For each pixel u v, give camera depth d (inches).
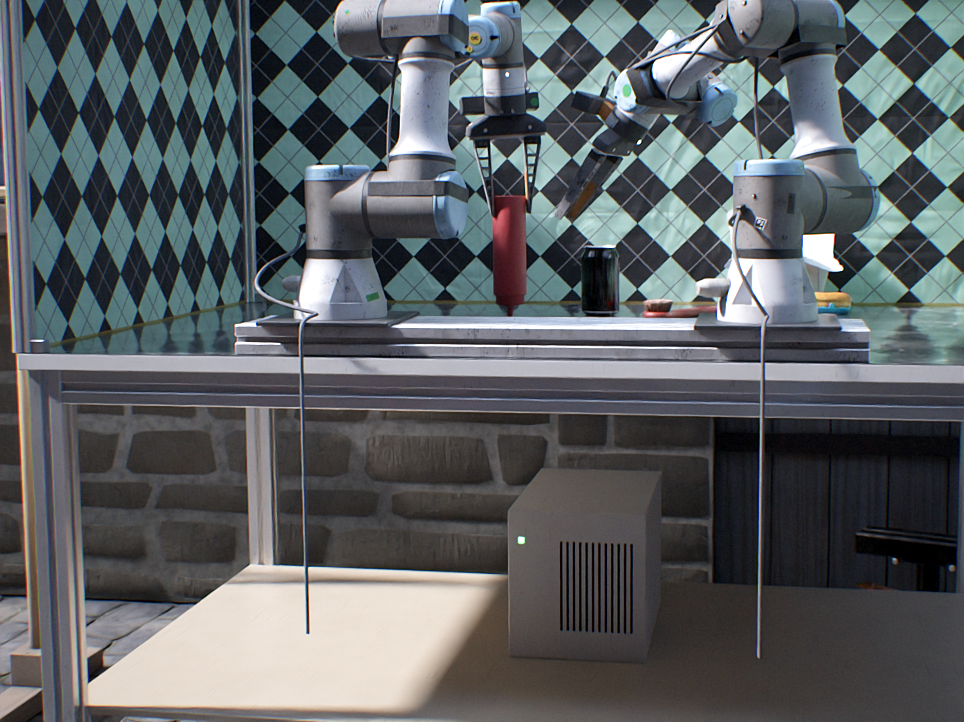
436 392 76.52
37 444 80.66
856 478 130.66
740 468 132.50
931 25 103.71
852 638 95.15
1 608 137.44
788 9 75.46
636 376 73.64
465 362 75.21
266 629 98.33
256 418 114.49
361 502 134.09
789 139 106.40
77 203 86.66
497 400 75.52
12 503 140.81
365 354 76.66
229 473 136.27
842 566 131.75
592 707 83.00
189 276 103.67
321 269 77.76
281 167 113.78
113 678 88.73
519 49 88.45
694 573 129.02
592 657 91.08
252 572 113.03
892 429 129.58
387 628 98.29
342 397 77.07
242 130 113.24
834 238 106.57
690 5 106.66
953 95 103.95
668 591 106.61
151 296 97.28
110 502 138.79
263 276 115.03
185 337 87.47
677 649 93.24
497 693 85.45
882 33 104.39
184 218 102.65
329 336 76.92
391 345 76.34
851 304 106.84
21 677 110.41
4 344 139.02
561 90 109.08
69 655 81.71
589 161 87.37
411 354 76.19
